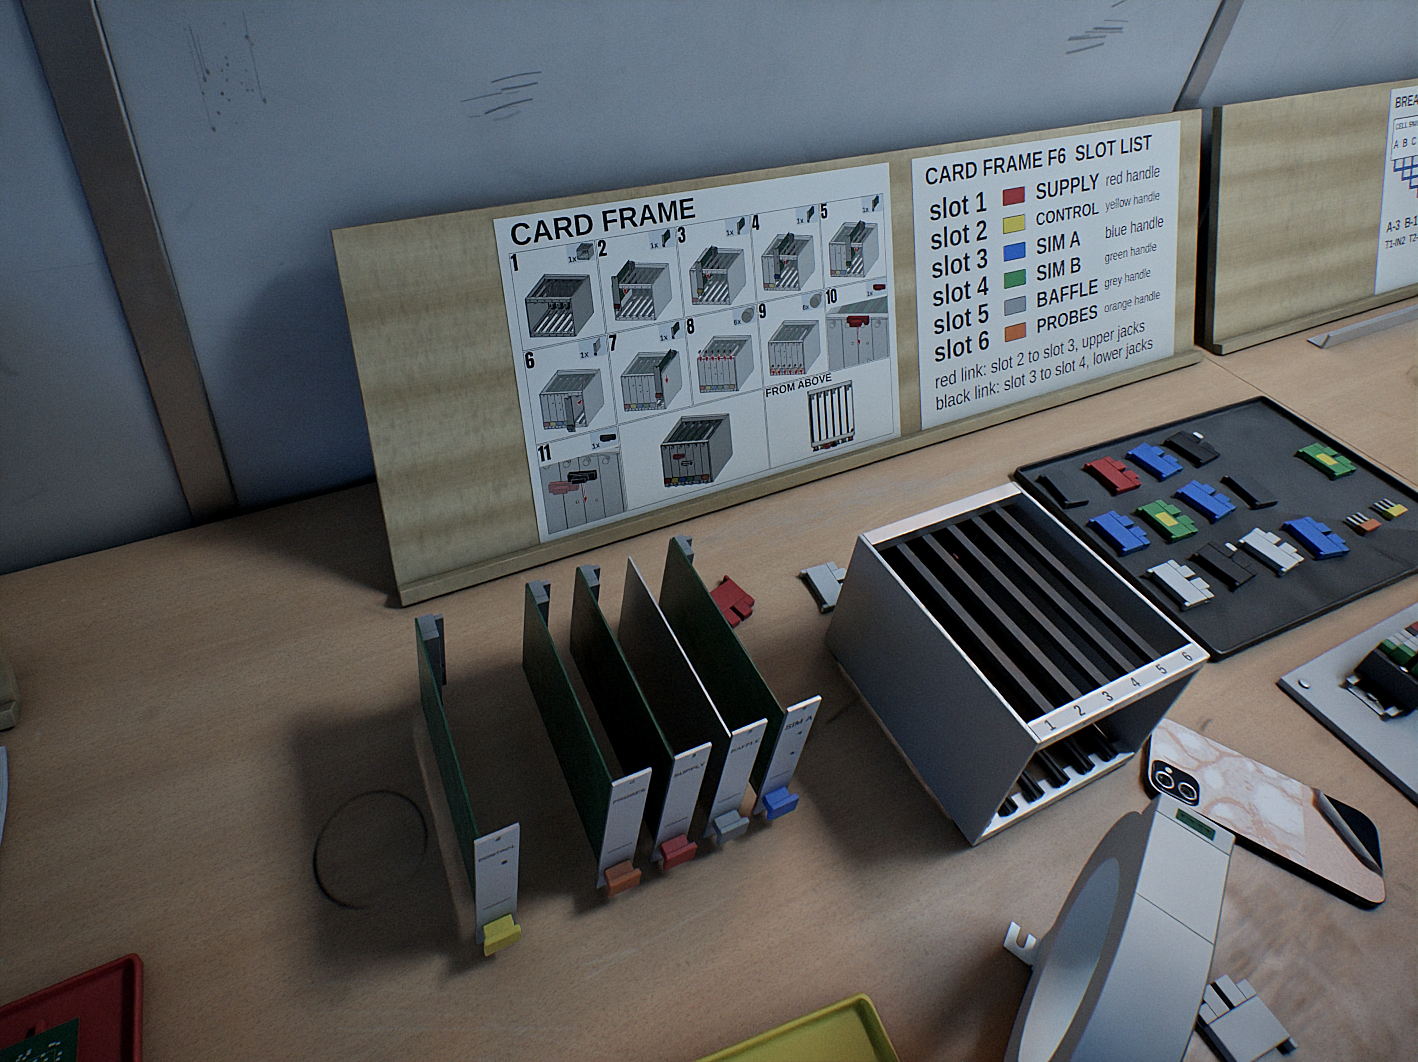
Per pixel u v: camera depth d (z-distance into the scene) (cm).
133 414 70.6
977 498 67.2
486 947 49.2
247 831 56.4
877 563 61.7
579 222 73.4
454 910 53.3
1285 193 112.7
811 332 85.1
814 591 75.6
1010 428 96.2
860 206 85.2
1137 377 104.6
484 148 70.6
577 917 53.4
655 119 76.0
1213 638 73.5
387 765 60.6
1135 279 103.4
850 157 84.2
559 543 76.4
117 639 67.6
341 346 75.3
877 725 65.3
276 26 59.1
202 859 54.9
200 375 71.0
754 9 74.0
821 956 52.4
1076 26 91.5
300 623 69.8
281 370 74.1
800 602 74.5
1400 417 102.3
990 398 96.6
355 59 62.5
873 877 56.3
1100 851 49.9
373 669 66.8
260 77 60.5
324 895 53.6
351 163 66.6
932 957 52.7
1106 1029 36.9
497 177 72.6
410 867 55.2
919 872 56.7
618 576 75.7
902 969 52.0
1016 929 54.1
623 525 78.6
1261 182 110.4
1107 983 37.6
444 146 69.1
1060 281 98.2
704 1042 48.5
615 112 73.9
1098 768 61.7
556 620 71.5
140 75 57.3
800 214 82.4
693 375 80.4
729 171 82.7
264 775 59.5
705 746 49.8
